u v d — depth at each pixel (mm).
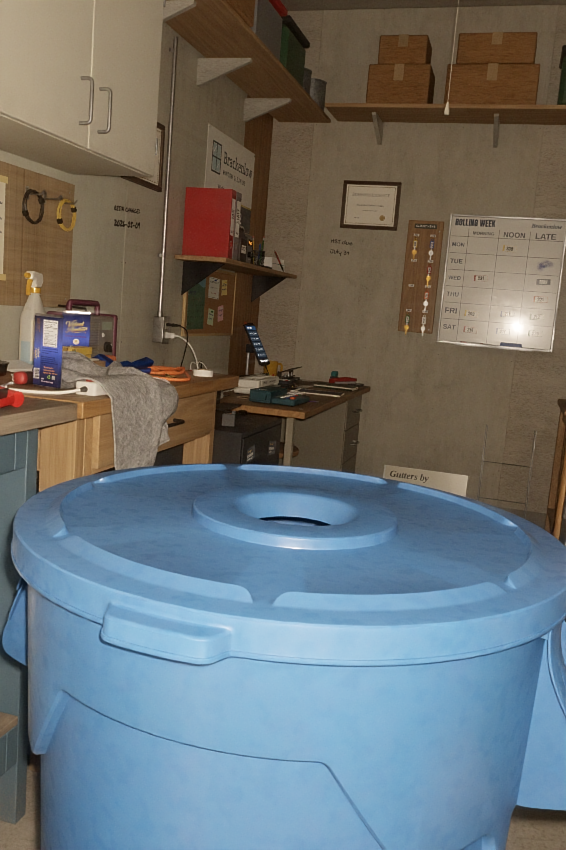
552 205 4035
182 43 3197
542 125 4003
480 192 4126
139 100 2296
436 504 1156
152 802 767
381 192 4262
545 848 1716
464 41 3768
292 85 3643
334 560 852
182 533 906
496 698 782
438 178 4177
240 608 695
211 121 3573
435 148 4163
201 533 913
